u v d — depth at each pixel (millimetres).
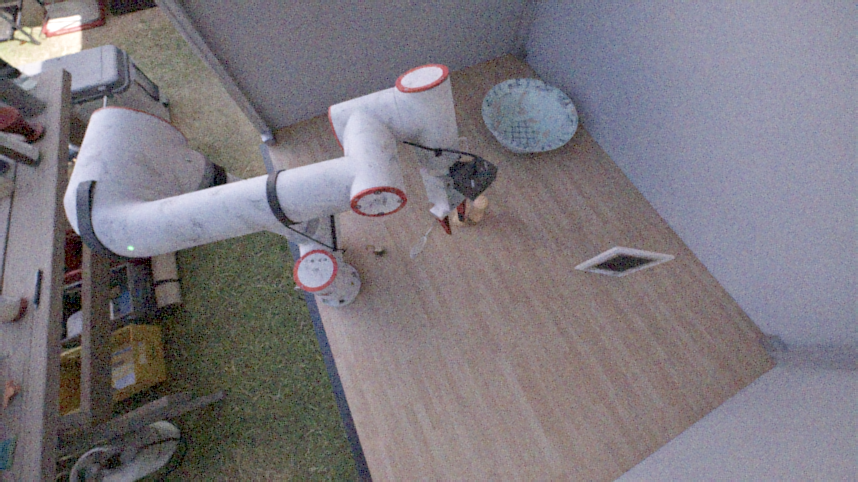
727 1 672
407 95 377
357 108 393
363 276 933
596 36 995
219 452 1319
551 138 1107
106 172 380
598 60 1023
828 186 643
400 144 1147
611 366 841
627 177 1105
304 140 1146
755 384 817
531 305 906
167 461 1303
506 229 1009
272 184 359
